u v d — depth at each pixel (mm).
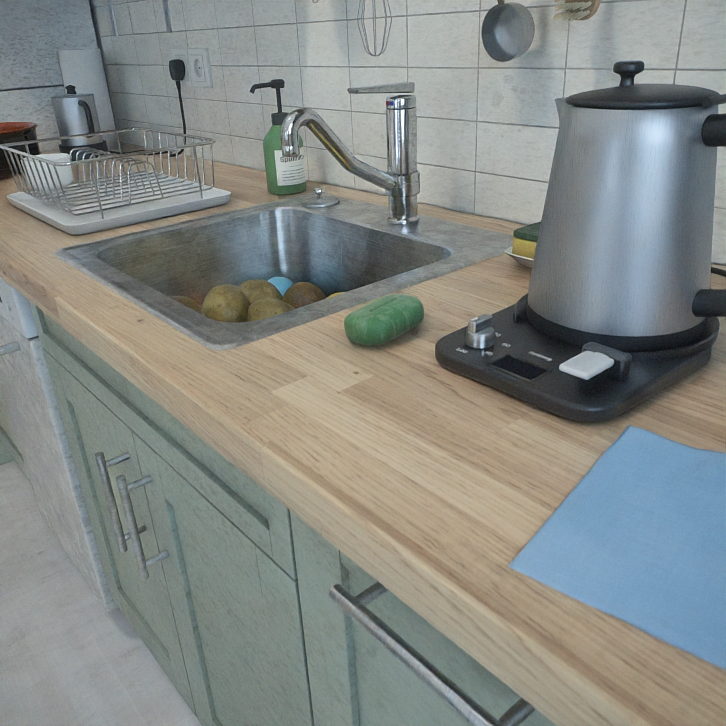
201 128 1688
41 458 1443
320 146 1347
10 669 1442
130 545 1154
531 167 985
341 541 451
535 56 924
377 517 426
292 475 476
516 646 341
